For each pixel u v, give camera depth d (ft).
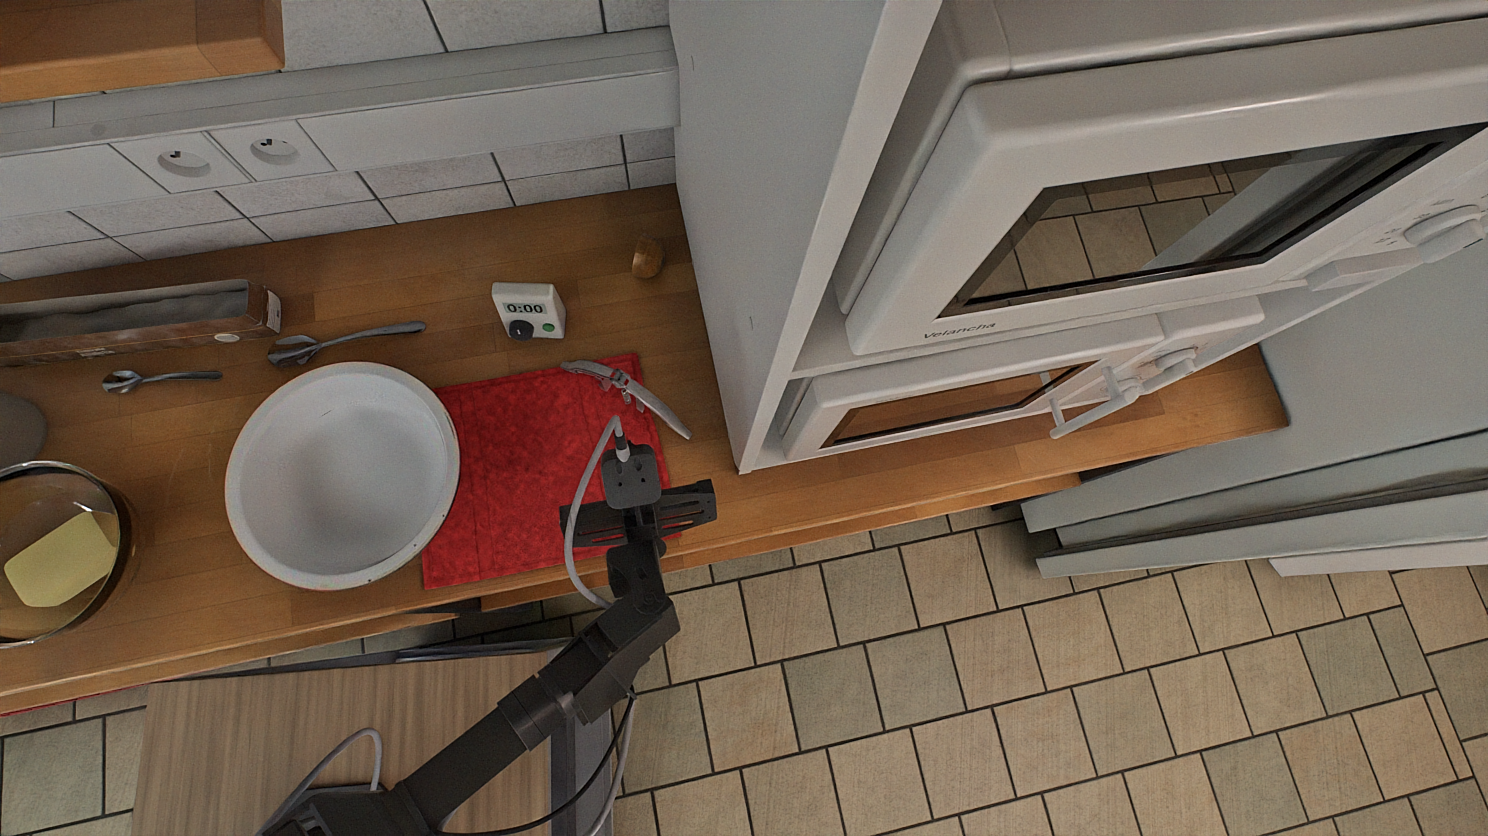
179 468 2.732
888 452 2.934
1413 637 5.800
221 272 2.941
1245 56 0.963
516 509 2.761
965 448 2.960
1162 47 0.959
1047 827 5.257
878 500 2.880
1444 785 5.527
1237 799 5.394
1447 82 0.987
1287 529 3.241
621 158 2.948
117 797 4.916
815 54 0.867
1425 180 1.313
